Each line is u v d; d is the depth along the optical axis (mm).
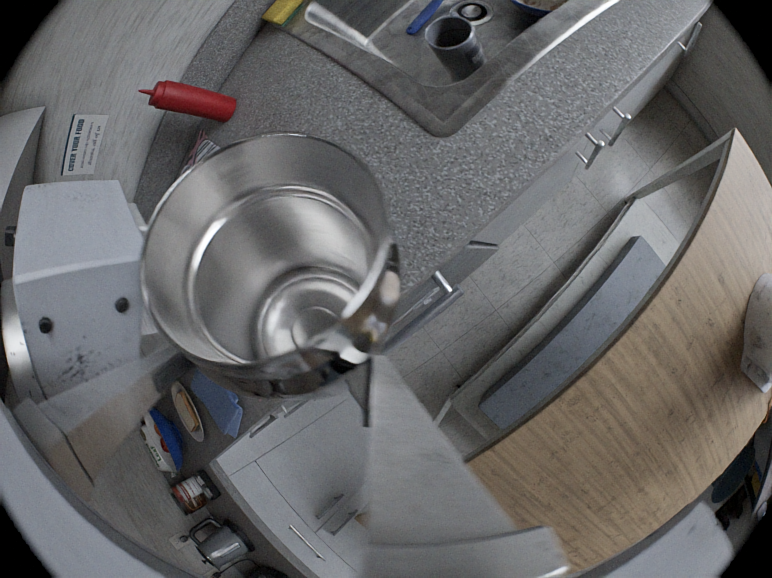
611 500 293
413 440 58
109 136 349
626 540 262
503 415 942
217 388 539
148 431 917
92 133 302
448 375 1291
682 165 352
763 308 119
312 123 359
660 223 674
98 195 73
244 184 101
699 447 207
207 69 400
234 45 390
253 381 79
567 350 817
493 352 1182
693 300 227
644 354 273
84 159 327
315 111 354
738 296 175
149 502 783
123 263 68
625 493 280
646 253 651
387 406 71
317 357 70
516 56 224
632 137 759
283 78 376
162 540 681
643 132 725
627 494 278
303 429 1152
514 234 1080
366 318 82
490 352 1188
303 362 66
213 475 749
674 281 242
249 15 342
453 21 309
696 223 223
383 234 72
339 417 1330
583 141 455
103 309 68
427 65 430
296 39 355
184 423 733
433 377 1327
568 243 983
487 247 756
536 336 954
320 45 331
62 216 52
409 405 72
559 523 339
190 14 261
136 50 242
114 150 387
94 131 303
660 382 260
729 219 172
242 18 339
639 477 269
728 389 183
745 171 126
